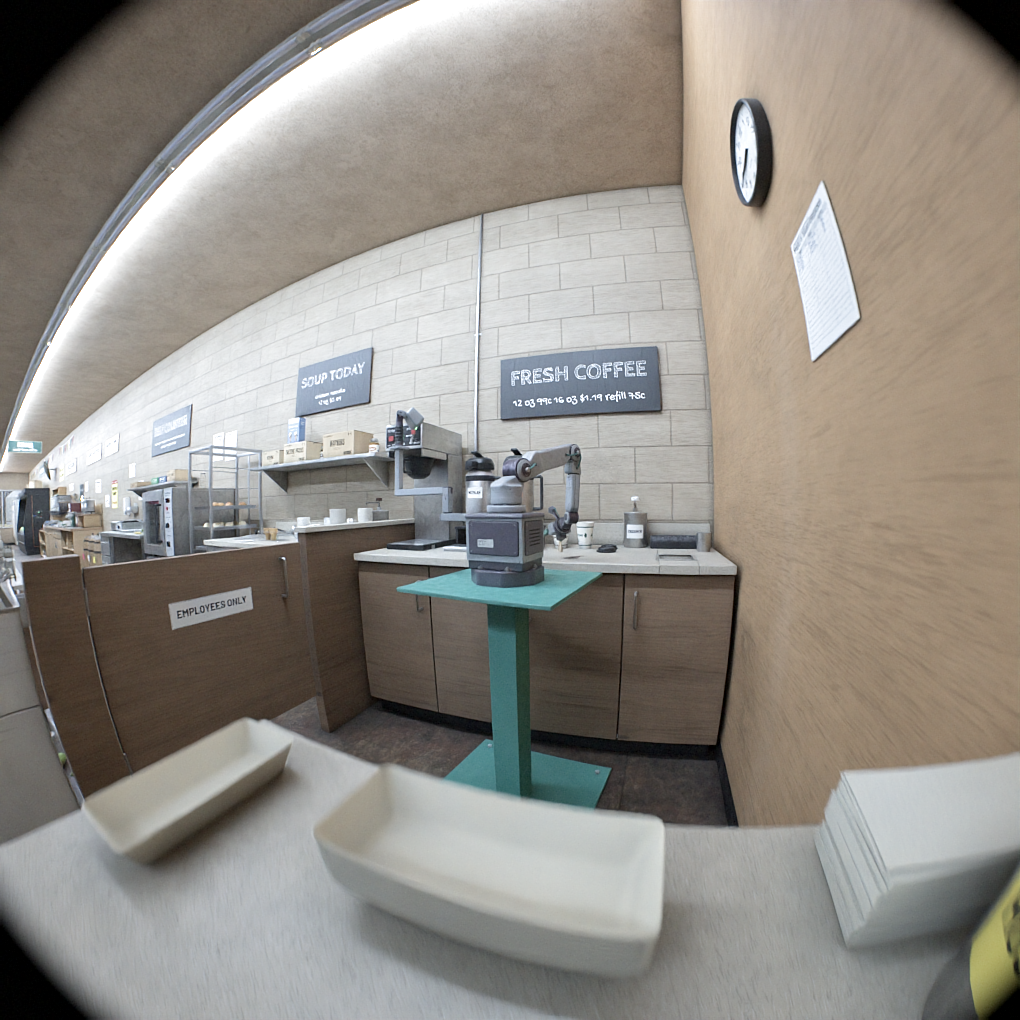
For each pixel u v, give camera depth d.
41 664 0.525
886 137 0.238
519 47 1.004
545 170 1.869
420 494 1.345
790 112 0.432
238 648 1.233
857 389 0.490
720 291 1.423
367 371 2.583
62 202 0.927
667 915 0.152
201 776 0.224
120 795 0.154
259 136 1.234
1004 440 0.207
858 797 0.151
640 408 2.077
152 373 3.777
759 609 1.089
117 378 3.769
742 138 0.675
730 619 1.379
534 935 0.113
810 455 0.711
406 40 0.903
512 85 1.229
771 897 0.148
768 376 0.954
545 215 2.170
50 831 0.104
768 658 0.956
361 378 2.600
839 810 0.160
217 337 3.217
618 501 2.162
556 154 1.730
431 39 0.919
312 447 2.547
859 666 0.477
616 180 1.934
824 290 0.534
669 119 1.390
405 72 1.082
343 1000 0.093
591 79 1.184
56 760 0.526
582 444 2.201
